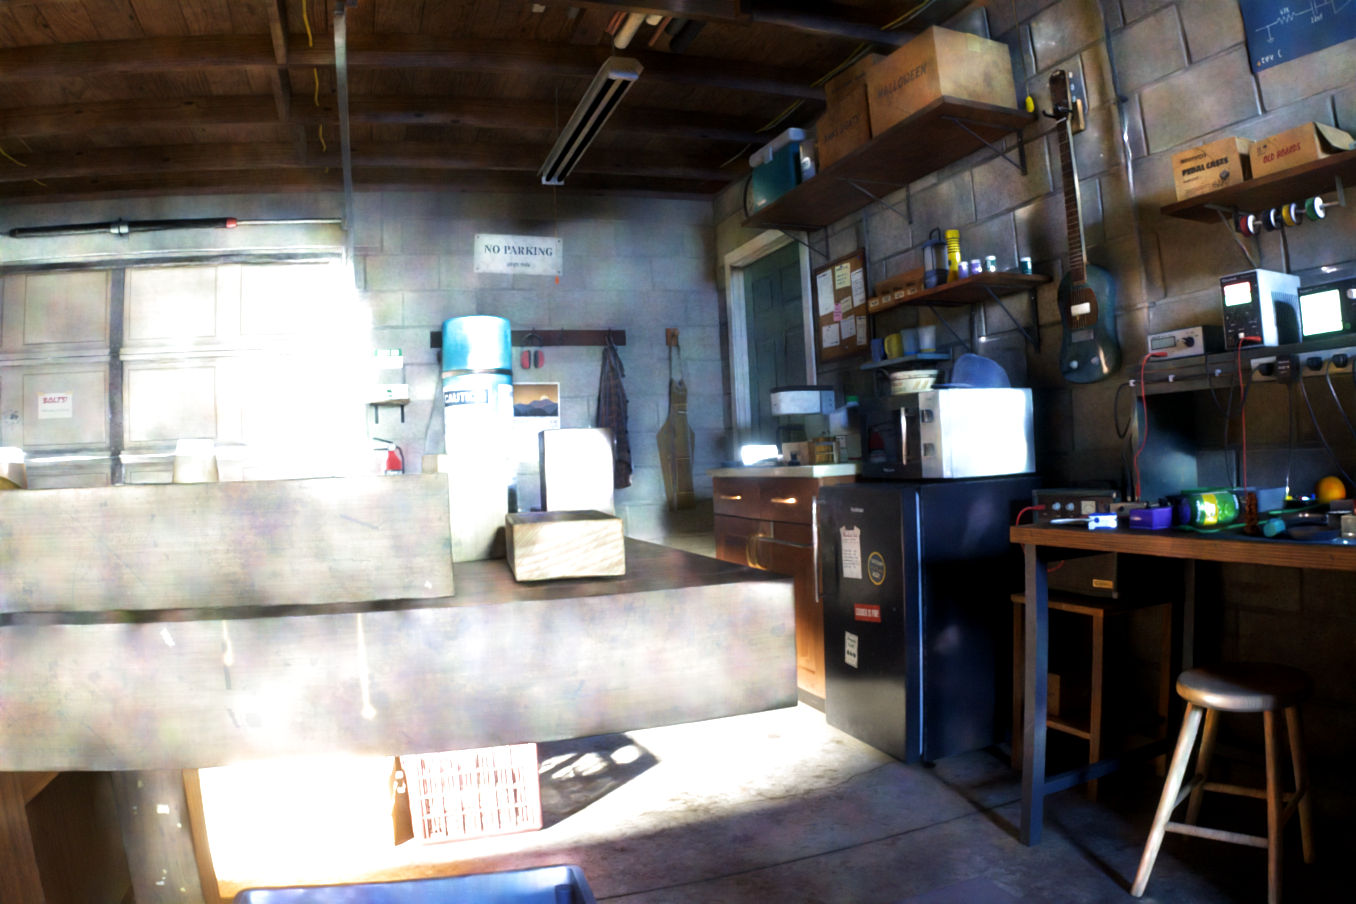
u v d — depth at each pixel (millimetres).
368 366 4606
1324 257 1699
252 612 387
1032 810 1853
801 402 3794
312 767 1986
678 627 437
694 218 5236
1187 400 2095
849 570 2699
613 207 5074
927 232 3244
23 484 867
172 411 4226
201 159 4027
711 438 5228
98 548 381
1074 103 2418
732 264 5022
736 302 5029
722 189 5136
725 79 3649
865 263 3647
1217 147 1789
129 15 2678
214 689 364
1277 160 1620
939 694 2439
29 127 3210
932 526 2442
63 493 376
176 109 3446
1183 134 2064
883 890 1736
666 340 5143
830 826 2109
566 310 4967
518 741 409
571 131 3387
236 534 402
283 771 1968
